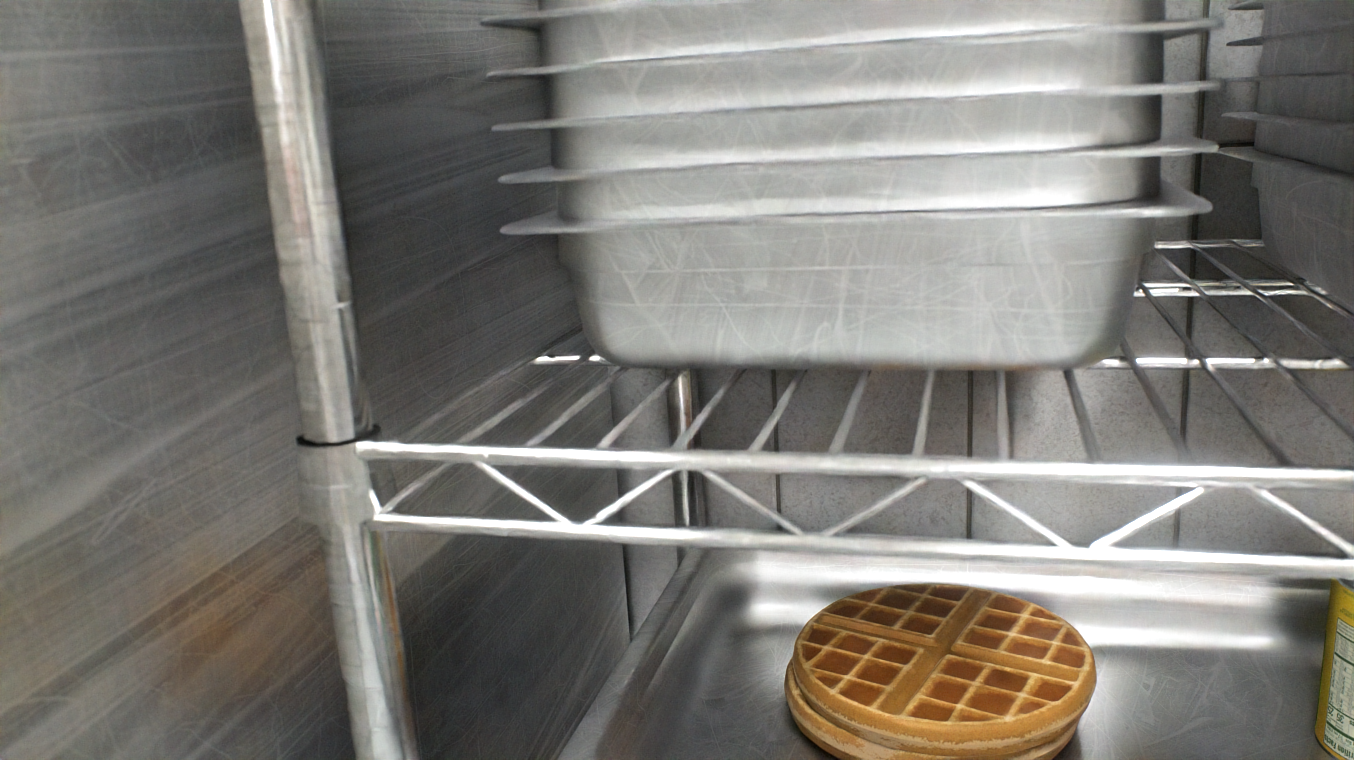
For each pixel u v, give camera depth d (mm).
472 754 626
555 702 751
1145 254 745
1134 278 397
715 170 391
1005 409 369
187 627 397
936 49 372
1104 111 365
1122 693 651
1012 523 820
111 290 360
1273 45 554
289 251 357
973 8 365
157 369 382
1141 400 771
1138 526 310
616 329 439
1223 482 300
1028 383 789
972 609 691
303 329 363
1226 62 701
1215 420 761
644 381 870
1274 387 745
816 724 608
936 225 387
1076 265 382
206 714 407
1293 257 540
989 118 373
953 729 557
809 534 339
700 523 854
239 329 424
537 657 719
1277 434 752
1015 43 364
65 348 342
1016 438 802
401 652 406
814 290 410
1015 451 805
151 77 377
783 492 863
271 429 445
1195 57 705
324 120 354
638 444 886
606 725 543
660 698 619
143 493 375
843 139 388
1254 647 679
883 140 384
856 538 334
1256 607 679
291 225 355
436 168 579
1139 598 697
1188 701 637
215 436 411
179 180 391
